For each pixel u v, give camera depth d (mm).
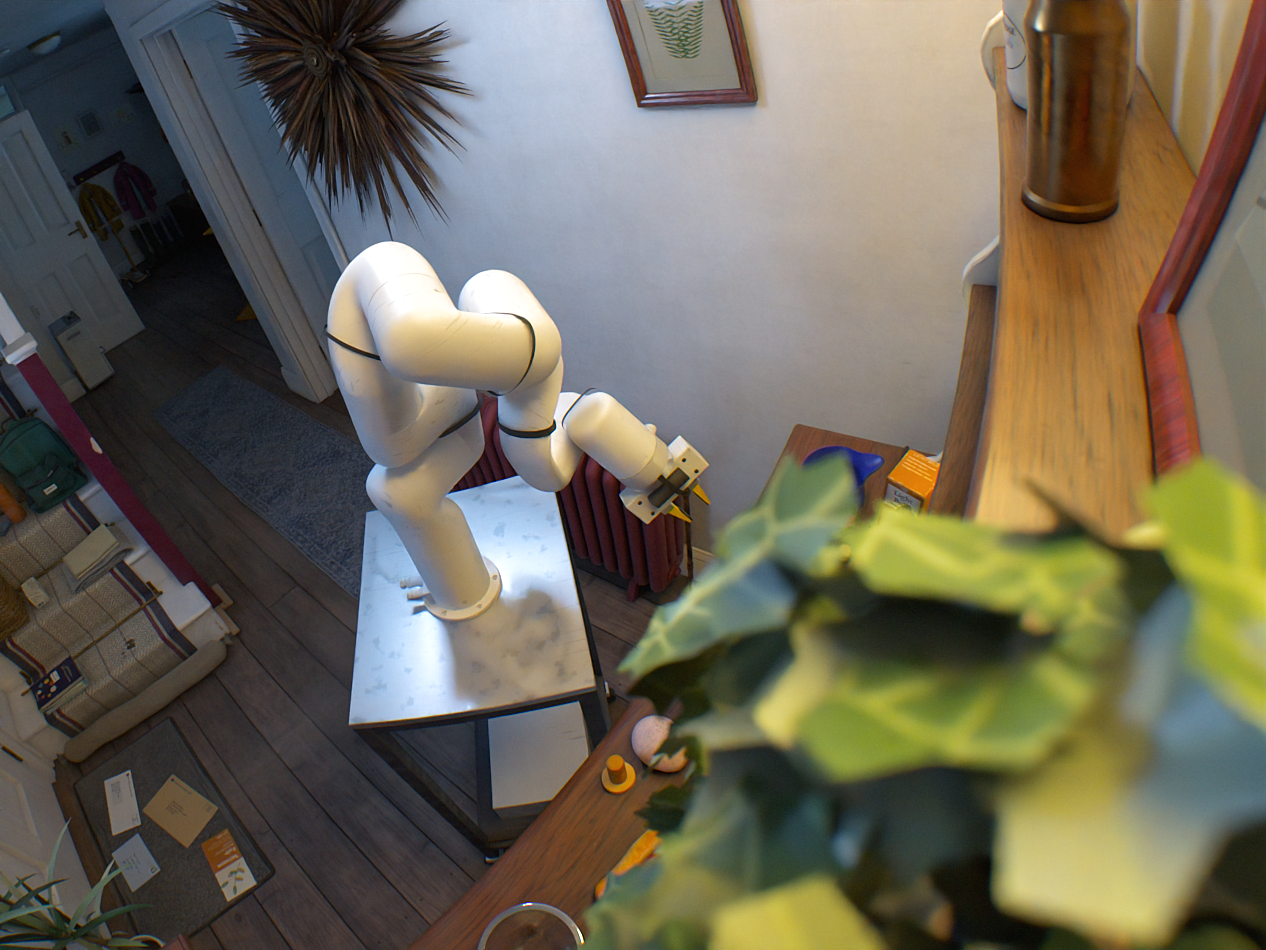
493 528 972
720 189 1029
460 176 1585
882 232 801
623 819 489
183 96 2782
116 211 6536
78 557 2089
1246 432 77
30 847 1174
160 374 4302
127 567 2093
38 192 4629
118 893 1203
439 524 775
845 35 725
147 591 2160
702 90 960
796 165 886
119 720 1761
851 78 746
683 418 1361
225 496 2874
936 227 719
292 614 2094
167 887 1204
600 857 460
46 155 4619
